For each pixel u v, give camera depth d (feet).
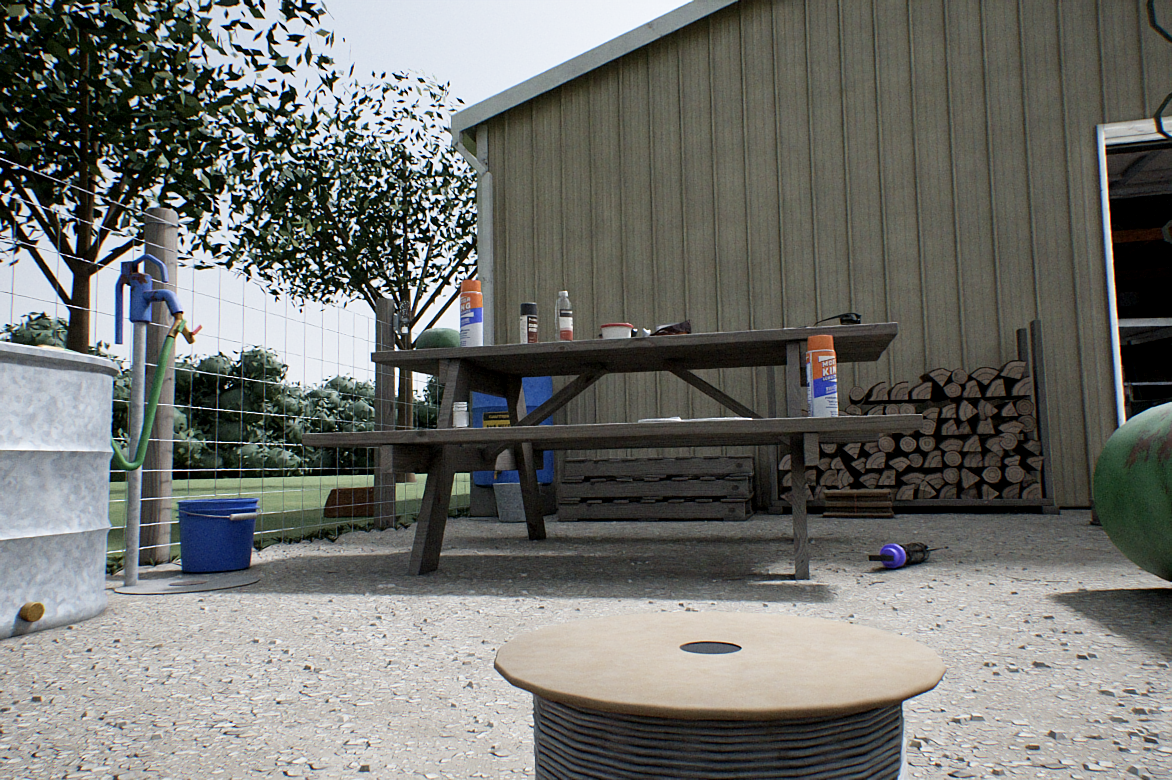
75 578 6.331
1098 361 18.131
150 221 10.635
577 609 6.269
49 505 6.130
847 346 9.558
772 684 1.509
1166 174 23.929
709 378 20.043
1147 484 6.099
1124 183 24.583
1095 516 13.747
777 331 8.978
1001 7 19.232
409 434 8.373
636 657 1.737
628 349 9.442
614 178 21.048
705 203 20.442
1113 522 6.864
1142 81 18.391
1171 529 5.790
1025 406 16.888
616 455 20.416
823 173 19.834
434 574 8.594
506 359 10.098
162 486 10.397
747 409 10.025
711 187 20.443
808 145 19.979
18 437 5.916
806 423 7.477
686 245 20.409
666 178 20.730
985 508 18.854
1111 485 6.786
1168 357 68.241
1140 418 6.951
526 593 7.143
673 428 7.753
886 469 17.346
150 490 10.314
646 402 20.353
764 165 20.184
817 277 19.601
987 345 18.663
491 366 10.756
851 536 12.098
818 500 17.540
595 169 21.187
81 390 6.442
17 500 5.891
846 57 19.949
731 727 1.442
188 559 9.268
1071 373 18.235
